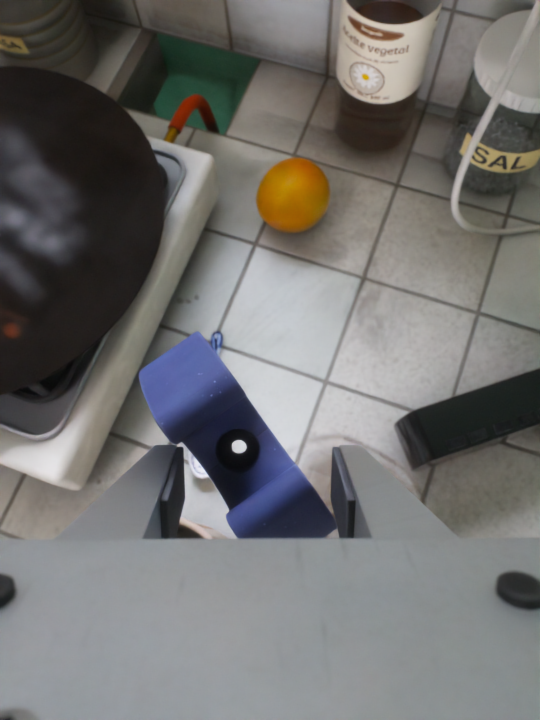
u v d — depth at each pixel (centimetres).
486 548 8.8
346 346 53.6
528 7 48.3
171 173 51.7
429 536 12.6
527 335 53.1
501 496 48.9
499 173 56.5
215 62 67.8
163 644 6.9
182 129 61.9
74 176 47.7
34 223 46.5
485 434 44.0
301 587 7.9
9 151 48.8
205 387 15.3
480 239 56.3
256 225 57.9
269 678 6.5
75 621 7.3
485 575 8.2
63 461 44.5
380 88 50.2
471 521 48.4
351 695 6.2
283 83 63.1
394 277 55.5
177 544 8.9
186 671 6.5
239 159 60.3
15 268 45.3
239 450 51.1
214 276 56.3
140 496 14.4
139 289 44.0
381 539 9.0
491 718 6.0
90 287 44.5
